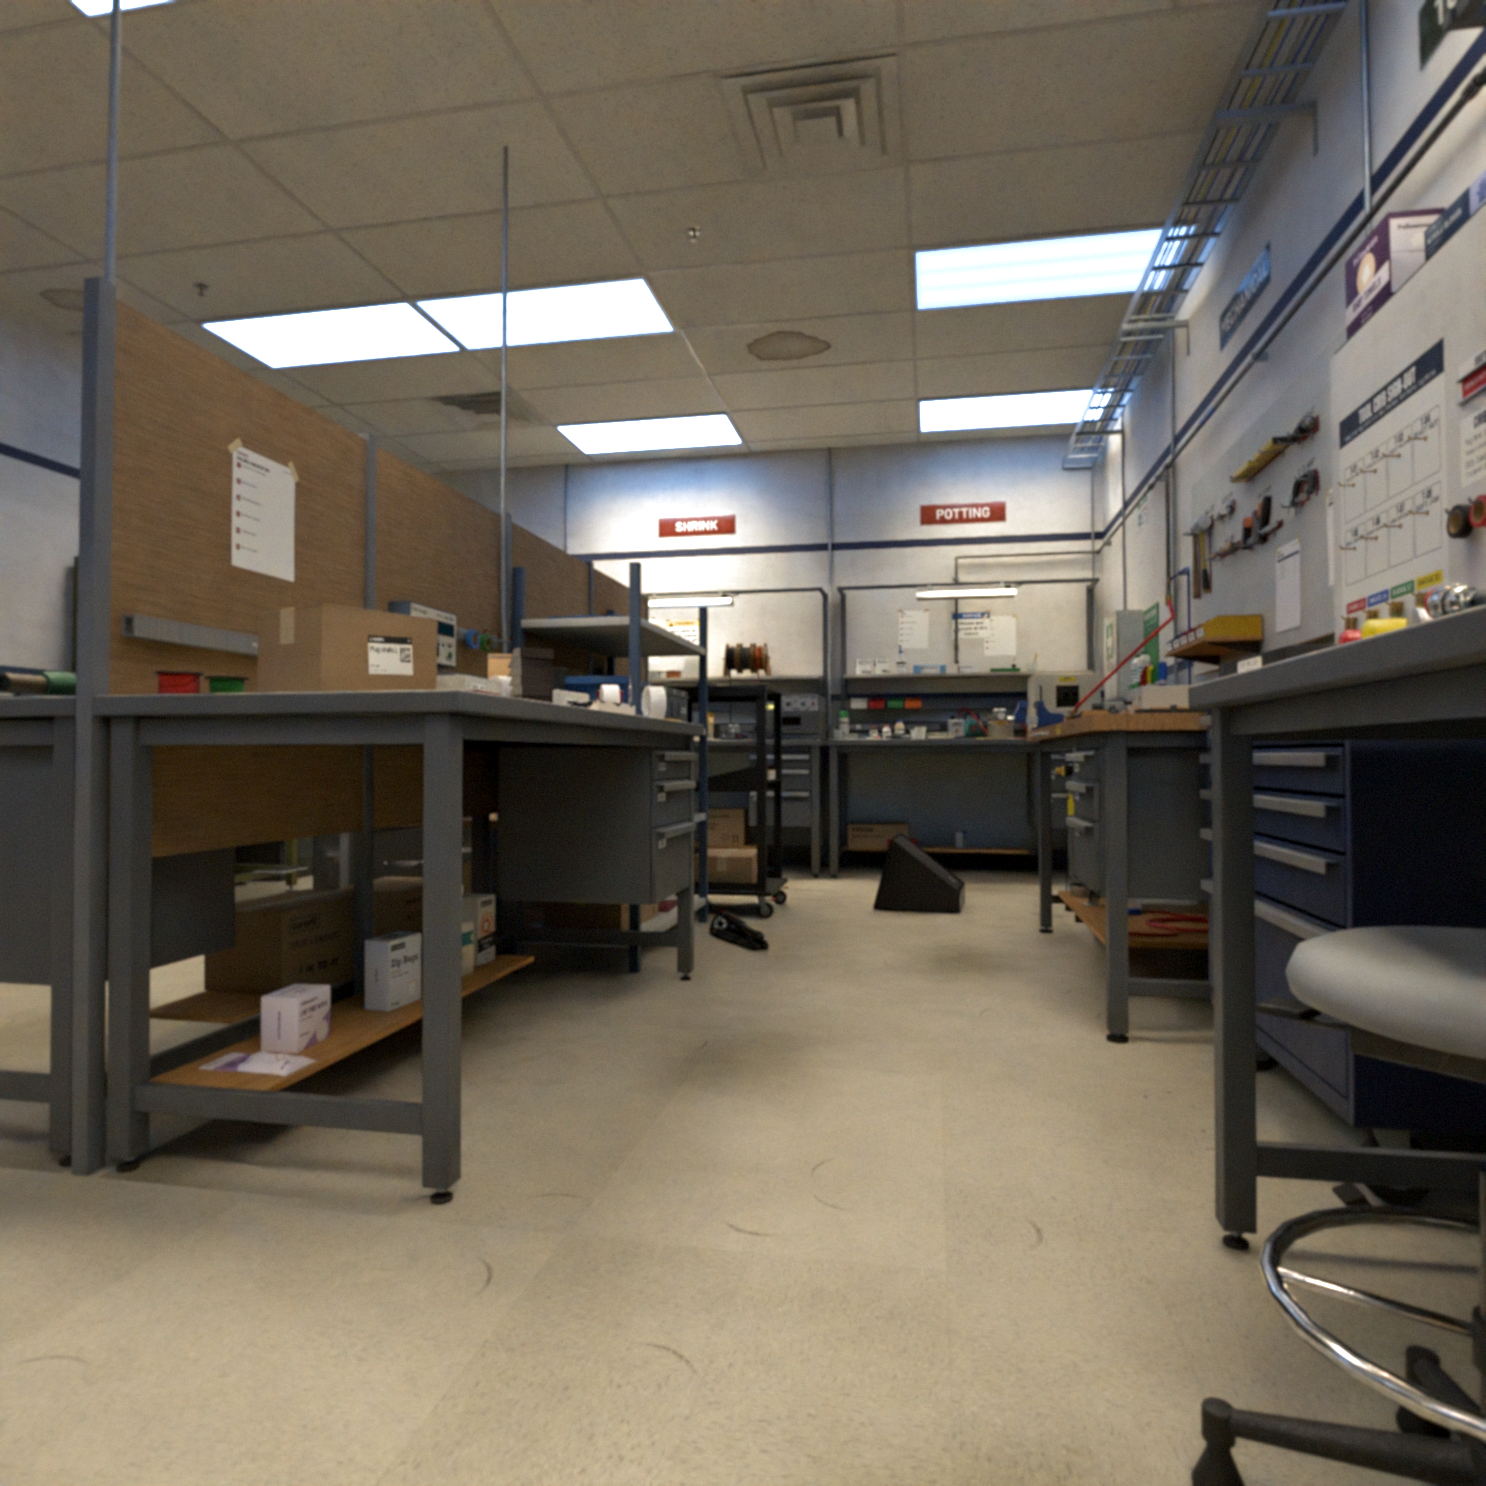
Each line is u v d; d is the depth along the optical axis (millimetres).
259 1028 2332
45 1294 1375
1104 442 6130
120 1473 1029
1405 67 2362
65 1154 1818
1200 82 3181
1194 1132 1978
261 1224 1589
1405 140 2368
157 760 1950
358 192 3805
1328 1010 850
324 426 2497
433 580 3046
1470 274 1790
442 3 2845
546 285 4547
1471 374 1791
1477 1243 1515
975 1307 1349
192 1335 1280
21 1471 1030
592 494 7315
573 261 4347
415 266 4385
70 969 1806
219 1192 1706
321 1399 1153
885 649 6871
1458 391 1837
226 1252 1498
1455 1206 1641
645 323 4955
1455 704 858
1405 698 949
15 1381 1180
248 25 2924
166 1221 1597
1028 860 6651
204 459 2080
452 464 7359
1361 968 836
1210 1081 2290
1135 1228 1574
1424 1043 780
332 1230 1570
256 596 2242
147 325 1927
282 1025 2009
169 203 3869
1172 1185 1732
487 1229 1575
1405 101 2365
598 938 3410
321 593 2483
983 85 3201
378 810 2736
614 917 3599
